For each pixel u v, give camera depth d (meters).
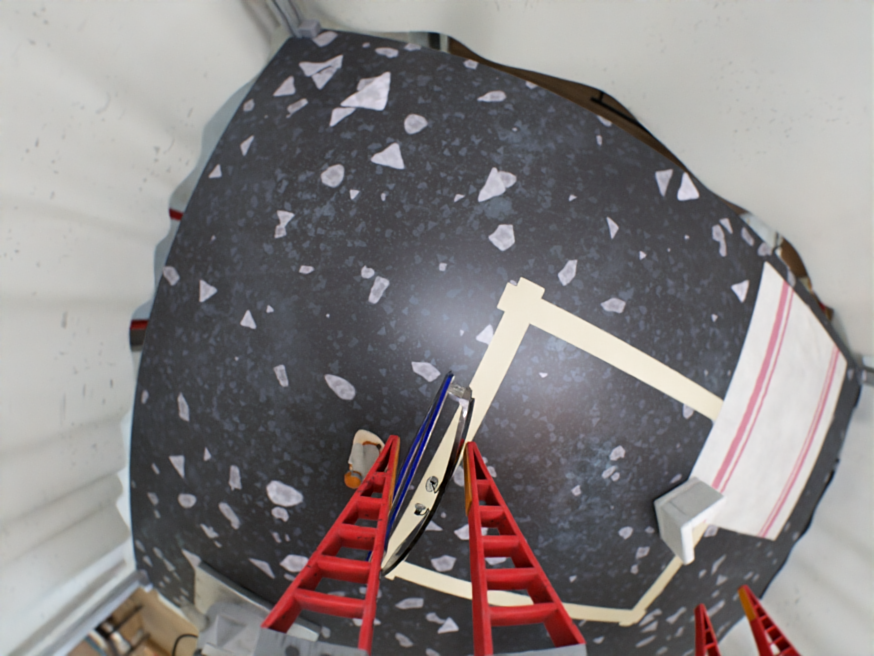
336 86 0.268
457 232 0.278
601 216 0.274
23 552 0.106
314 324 0.286
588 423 0.288
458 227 0.277
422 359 0.286
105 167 0.174
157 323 0.289
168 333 0.289
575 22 0.182
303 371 0.289
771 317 0.275
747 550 0.299
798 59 0.074
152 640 1.452
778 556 0.301
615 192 0.272
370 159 0.274
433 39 0.555
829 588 0.175
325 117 0.271
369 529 0.114
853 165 0.097
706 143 0.219
